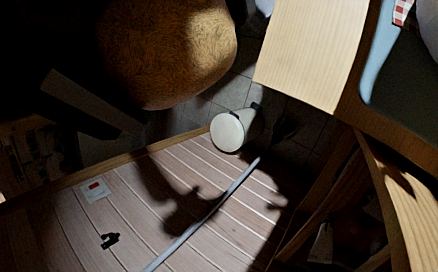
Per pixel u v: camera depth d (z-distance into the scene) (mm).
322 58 280
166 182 886
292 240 514
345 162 631
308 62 297
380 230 339
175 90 54
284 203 953
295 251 518
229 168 1126
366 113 261
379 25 153
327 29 255
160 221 683
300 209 831
